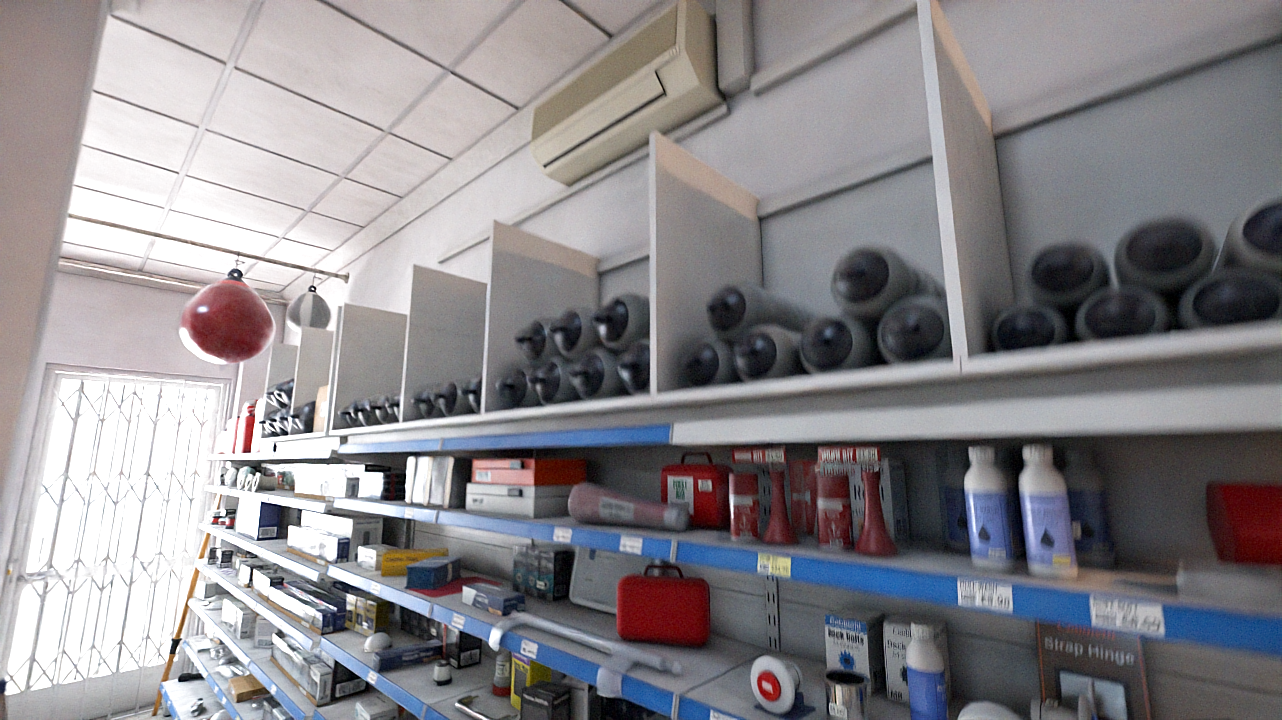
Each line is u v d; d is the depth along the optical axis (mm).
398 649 1978
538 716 1350
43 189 1252
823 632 1208
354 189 3002
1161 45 976
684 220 1244
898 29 1317
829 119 1413
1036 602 673
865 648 1043
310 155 2669
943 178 776
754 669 976
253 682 3236
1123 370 676
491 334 1593
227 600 3563
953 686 1028
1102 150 1007
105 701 4039
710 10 1732
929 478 1101
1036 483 740
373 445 2156
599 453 1781
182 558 4361
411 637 2274
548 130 1963
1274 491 699
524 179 2410
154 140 2541
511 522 1455
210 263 4116
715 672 1136
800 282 1400
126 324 4262
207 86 2176
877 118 1324
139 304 4332
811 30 1486
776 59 1554
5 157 1215
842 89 1399
